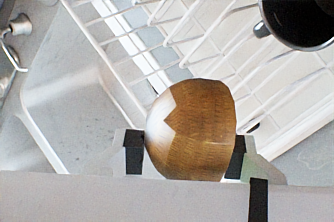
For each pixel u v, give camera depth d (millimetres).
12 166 1346
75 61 1029
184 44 643
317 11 460
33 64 924
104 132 1073
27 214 184
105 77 1112
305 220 186
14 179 199
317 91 537
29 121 1013
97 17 908
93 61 1088
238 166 239
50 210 186
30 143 1342
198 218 186
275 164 623
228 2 572
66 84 1069
